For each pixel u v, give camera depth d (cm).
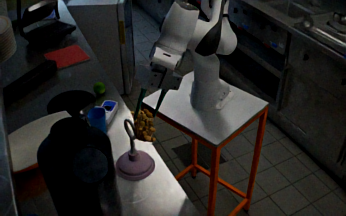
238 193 207.6
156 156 125.4
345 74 198.5
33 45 195.7
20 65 176.0
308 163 247.0
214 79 154.4
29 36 194.2
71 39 202.7
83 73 171.0
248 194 201.5
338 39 211.0
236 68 321.8
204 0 139.6
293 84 246.2
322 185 229.0
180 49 96.4
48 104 147.8
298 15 266.4
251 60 335.3
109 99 153.5
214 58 152.6
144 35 415.8
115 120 141.6
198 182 230.7
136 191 111.3
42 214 100.6
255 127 280.5
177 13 94.0
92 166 82.3
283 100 259.8
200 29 103.0
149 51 382.3
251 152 256.3
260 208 213.2
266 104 165.7
